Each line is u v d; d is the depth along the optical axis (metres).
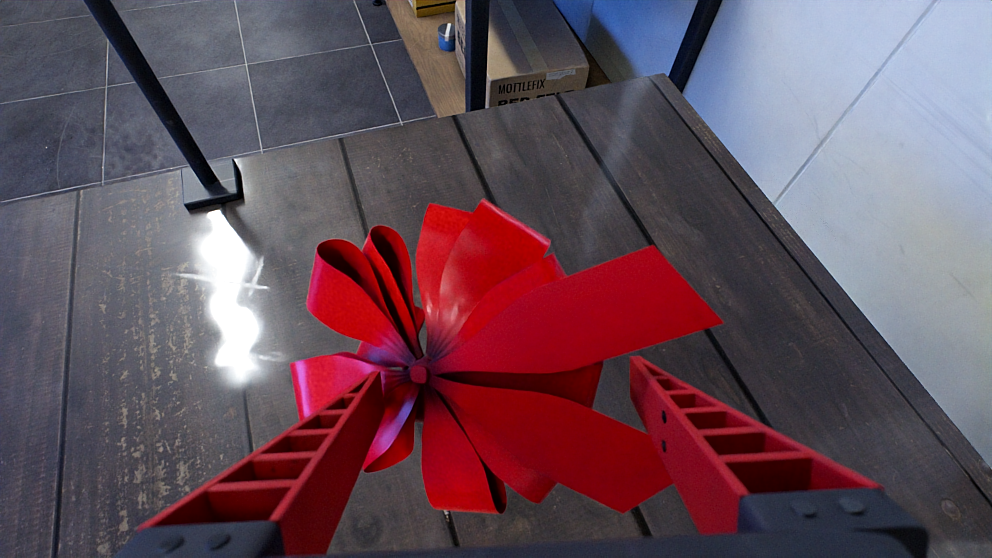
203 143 1.767
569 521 0.437
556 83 1.503
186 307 0.522
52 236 0.558
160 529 0.109
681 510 0.447
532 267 0.180
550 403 0.182
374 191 0.619
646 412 0.180
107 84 1.895
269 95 1.917
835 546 0.083
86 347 0.493
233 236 0.572
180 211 0.586
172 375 0.484
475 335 0.186
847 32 0.958
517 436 0.187
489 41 1.512
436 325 0.200
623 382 0.508
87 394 0.470
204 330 0.510
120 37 0.436
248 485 0.124
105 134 1.762
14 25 2.044
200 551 0.101
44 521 0.414
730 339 0.541
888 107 0.925
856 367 0.532
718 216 0.631
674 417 0.149
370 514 0.431
